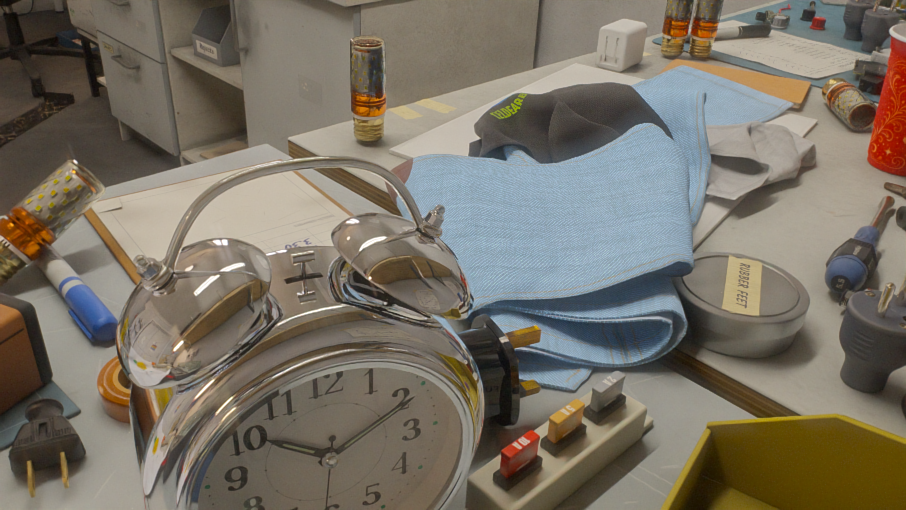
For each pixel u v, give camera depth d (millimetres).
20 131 2873
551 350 417
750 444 339
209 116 2538
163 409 235
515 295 433
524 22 2000
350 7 1626
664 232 453
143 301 232
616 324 454
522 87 823
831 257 510
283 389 232
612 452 363
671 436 385
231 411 228
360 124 663
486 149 600
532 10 2003
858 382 418
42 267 475
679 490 316
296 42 1811
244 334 226
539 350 416
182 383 234
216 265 232
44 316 448
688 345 449
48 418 356
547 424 359
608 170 537
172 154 2528
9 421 373
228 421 228
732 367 433
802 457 327
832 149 710
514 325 427
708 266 474
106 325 424
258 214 552
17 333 371
